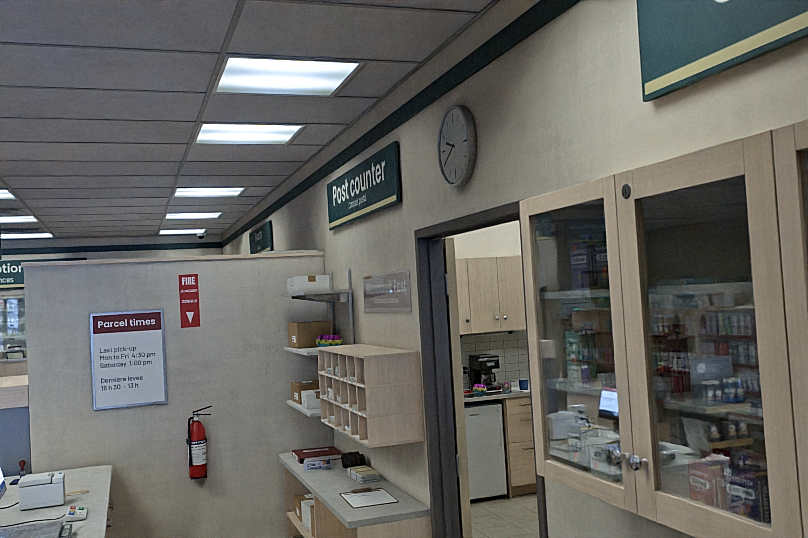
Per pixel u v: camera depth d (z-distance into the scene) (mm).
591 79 2289
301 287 4982
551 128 2512
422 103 3536
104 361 4967
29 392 4835
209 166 5804
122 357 5002
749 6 1672
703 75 1810
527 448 7121
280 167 6022
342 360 4106
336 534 4430
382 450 4377
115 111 4074
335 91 3885
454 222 3251
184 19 2837
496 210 2880
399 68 3593
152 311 5075
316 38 3118
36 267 4882
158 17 2804
